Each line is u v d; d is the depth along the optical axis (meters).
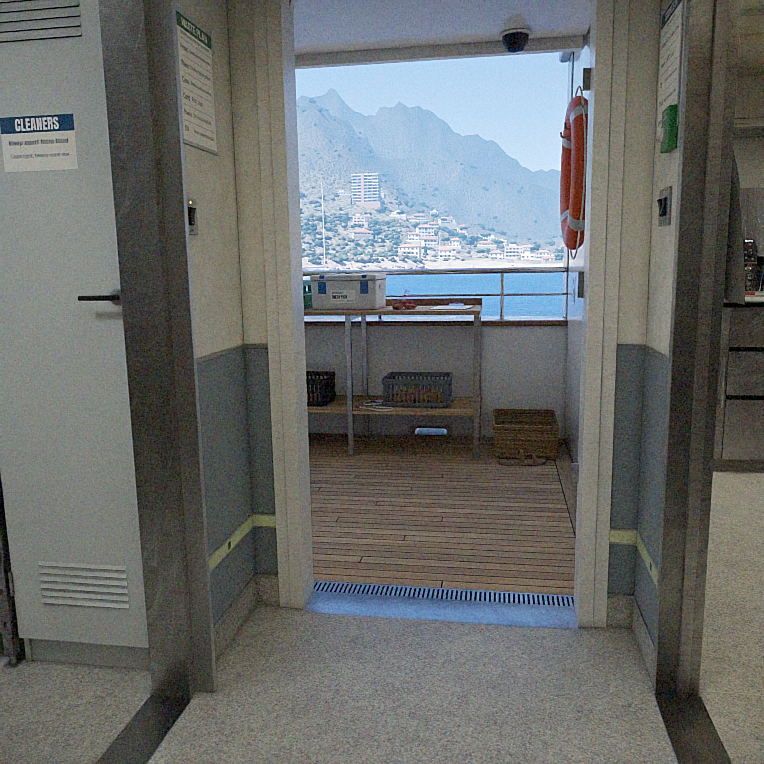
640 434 2.033
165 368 1.681
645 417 1.977
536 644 2.055
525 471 3.757
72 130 1.704
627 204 1.937
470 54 3.541
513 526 2.978
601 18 1.860
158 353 1.677
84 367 1.804
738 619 2.177
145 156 1.602
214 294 1.959
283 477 2.233
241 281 2.155
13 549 1.931
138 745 1.646
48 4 1.662
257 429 2.225
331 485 3.576
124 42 1.567
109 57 1.578
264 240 2.115
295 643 2.084
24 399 1.848
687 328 1.652
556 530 2.925
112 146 1.611
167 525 1.750
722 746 1.607
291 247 2.116
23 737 1.683
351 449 4.119
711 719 1.704
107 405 1.812
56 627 1.951
